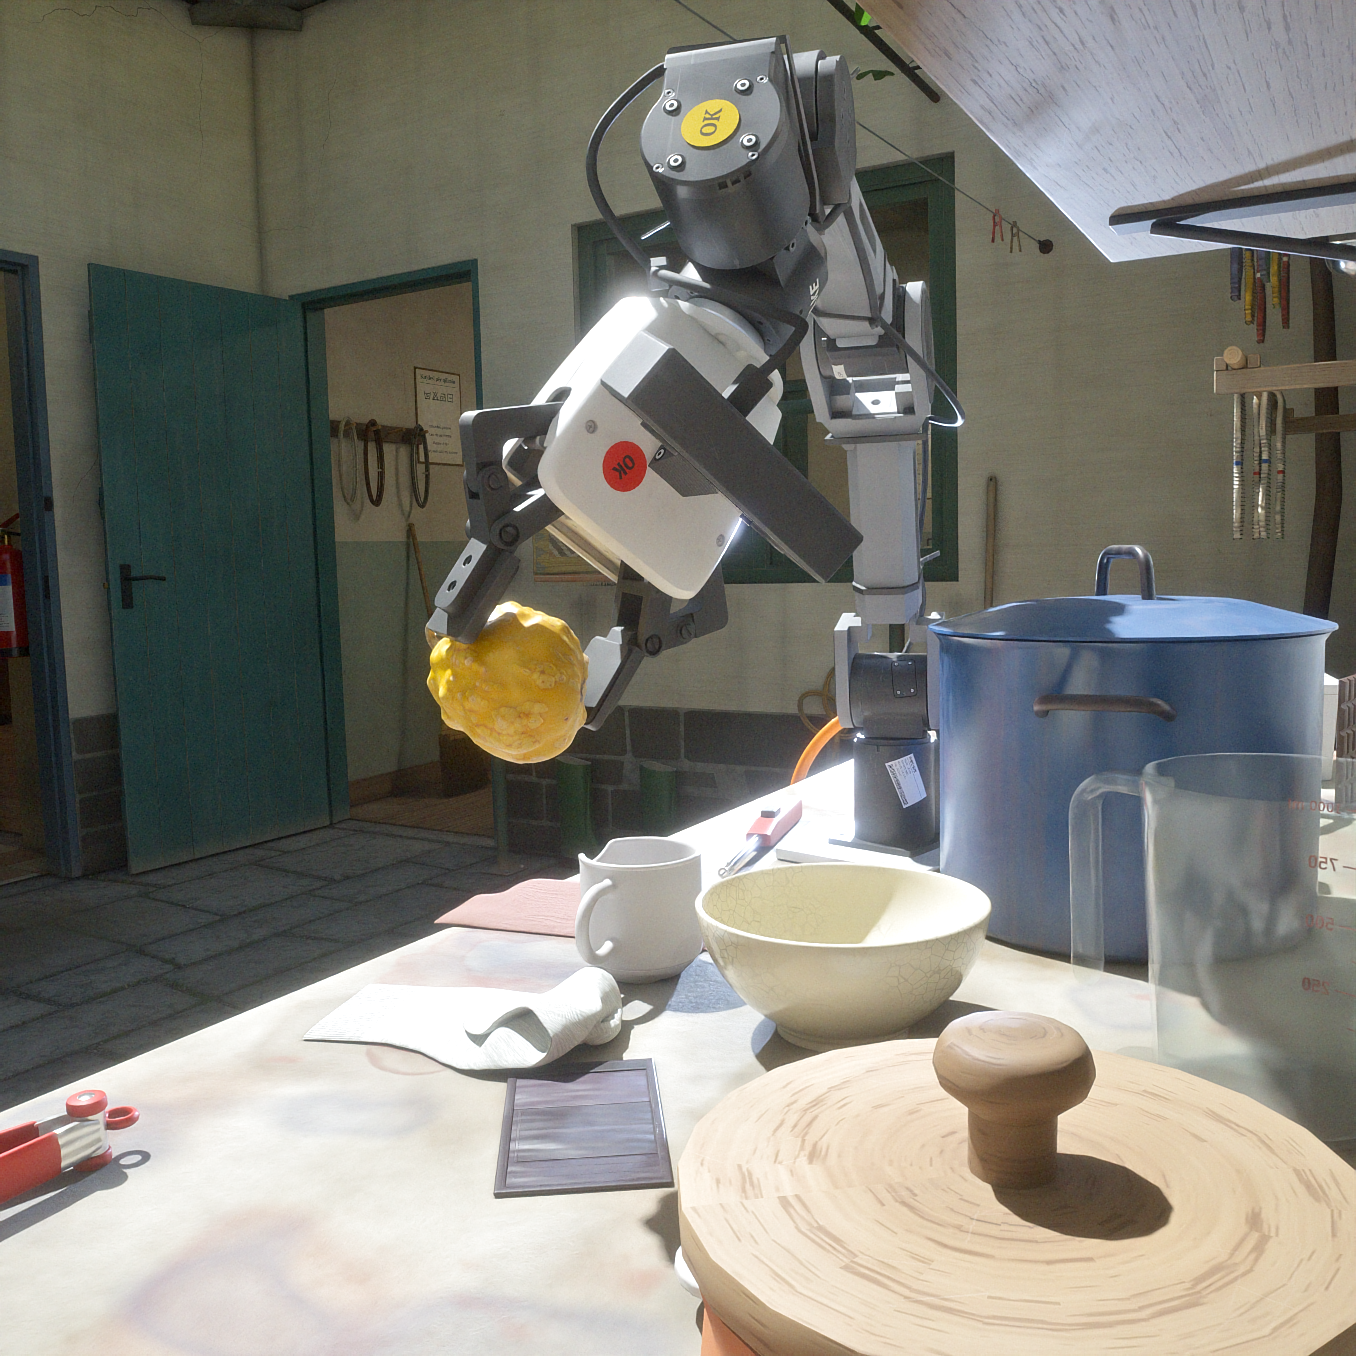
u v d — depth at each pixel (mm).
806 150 499
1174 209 603
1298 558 2988
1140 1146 226
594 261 4000
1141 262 3104
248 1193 470
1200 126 485
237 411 4399
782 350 456
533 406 483
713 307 518
